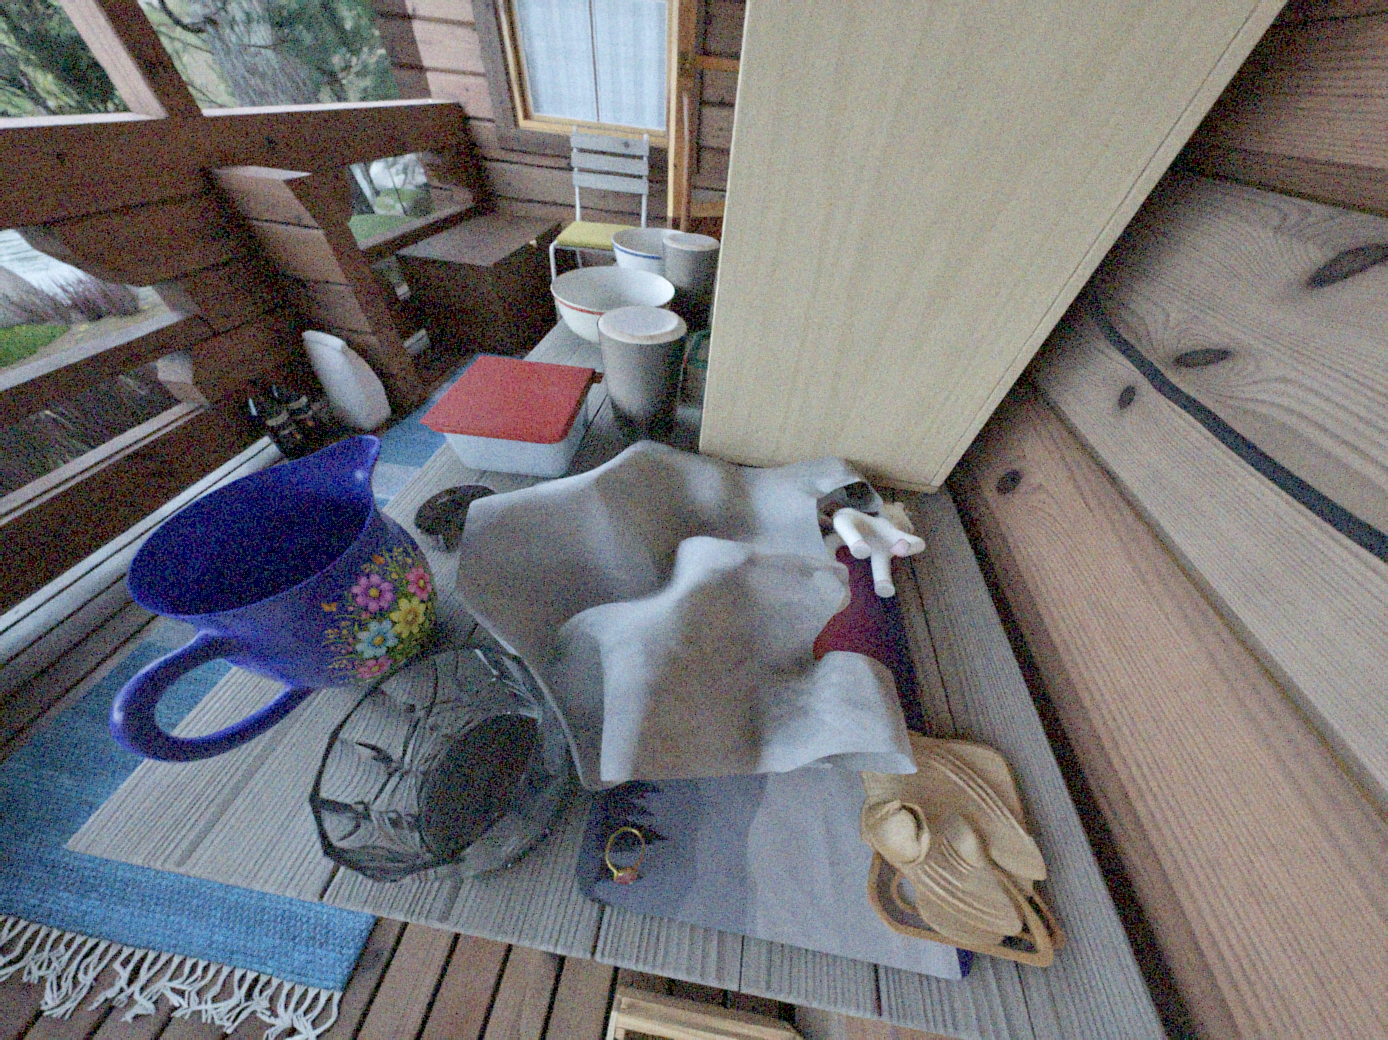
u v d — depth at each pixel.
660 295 0.626
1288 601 0.195
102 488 1.110
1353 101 0.201
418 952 0.718
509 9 1.900
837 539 0.363
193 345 1.256
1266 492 0.209
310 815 0.221
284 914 0.730
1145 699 0.249
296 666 0.207
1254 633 0.205
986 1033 0.189
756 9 0.221
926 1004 0.193
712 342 0.357
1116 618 0.274
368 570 0.214
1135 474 0.277
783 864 0.221
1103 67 0.218
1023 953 0.202
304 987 0.678
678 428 0.488
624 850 0.220
